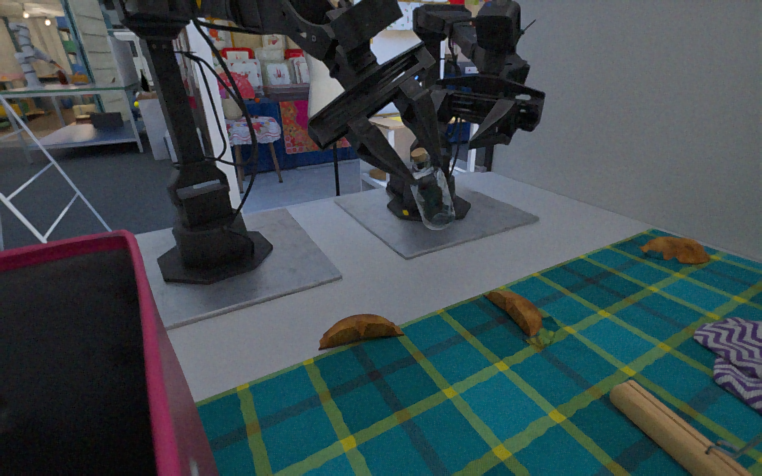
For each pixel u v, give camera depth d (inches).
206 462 7.90
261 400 16.80
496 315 22.04
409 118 15.83
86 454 8.99
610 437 14.88
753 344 18.57
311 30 13.60
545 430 15.09
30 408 7.99
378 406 16.40
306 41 14.04
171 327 21.42
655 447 14.47
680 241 27.74
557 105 39.13
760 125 25.80
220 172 26.77
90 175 164.30
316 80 86.06
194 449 6.51
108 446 9.26
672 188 31.43
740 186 27.48
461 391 17.06
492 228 32.46
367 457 14.31
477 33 17.64
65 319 7.78
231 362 19.01
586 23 34.62
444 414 15.98
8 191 145.29
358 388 17.32
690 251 27.13
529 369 18.19
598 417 15.71
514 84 17.63
